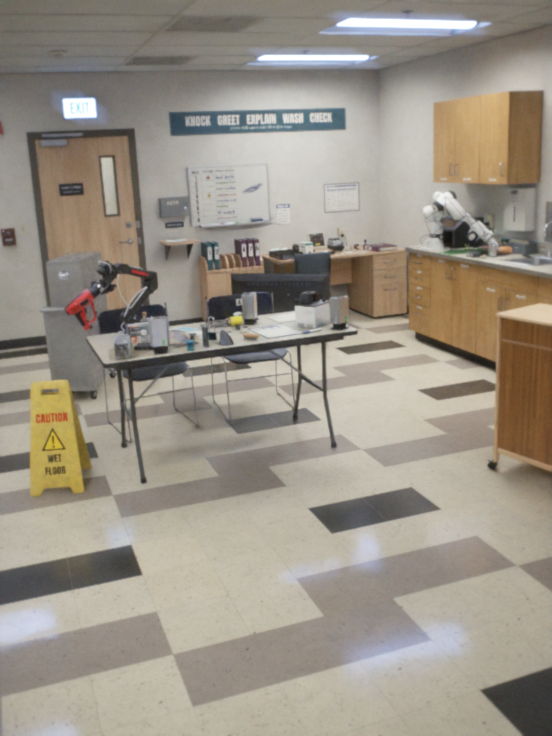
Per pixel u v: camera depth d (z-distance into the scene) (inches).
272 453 183.62
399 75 315.44
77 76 290.42
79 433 173.86
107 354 166.09
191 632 114.64
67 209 300.15
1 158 287.93
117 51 243.74
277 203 329.74
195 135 311.00
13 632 116.43
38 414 165.33
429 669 103.74
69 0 166.34
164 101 303.67
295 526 146.53
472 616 115.20
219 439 194.56
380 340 290.36
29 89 285.69
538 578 124.49
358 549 136.78
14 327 303.95
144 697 100.83
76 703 100.18
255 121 318.06
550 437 154.78
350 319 330.23
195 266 323.73
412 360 260.20
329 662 106.27
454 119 260.27
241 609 120.03
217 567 132.92
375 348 278.70
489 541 137.23
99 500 161.97
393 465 173.10
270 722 95.27
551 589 121.15
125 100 298.49
